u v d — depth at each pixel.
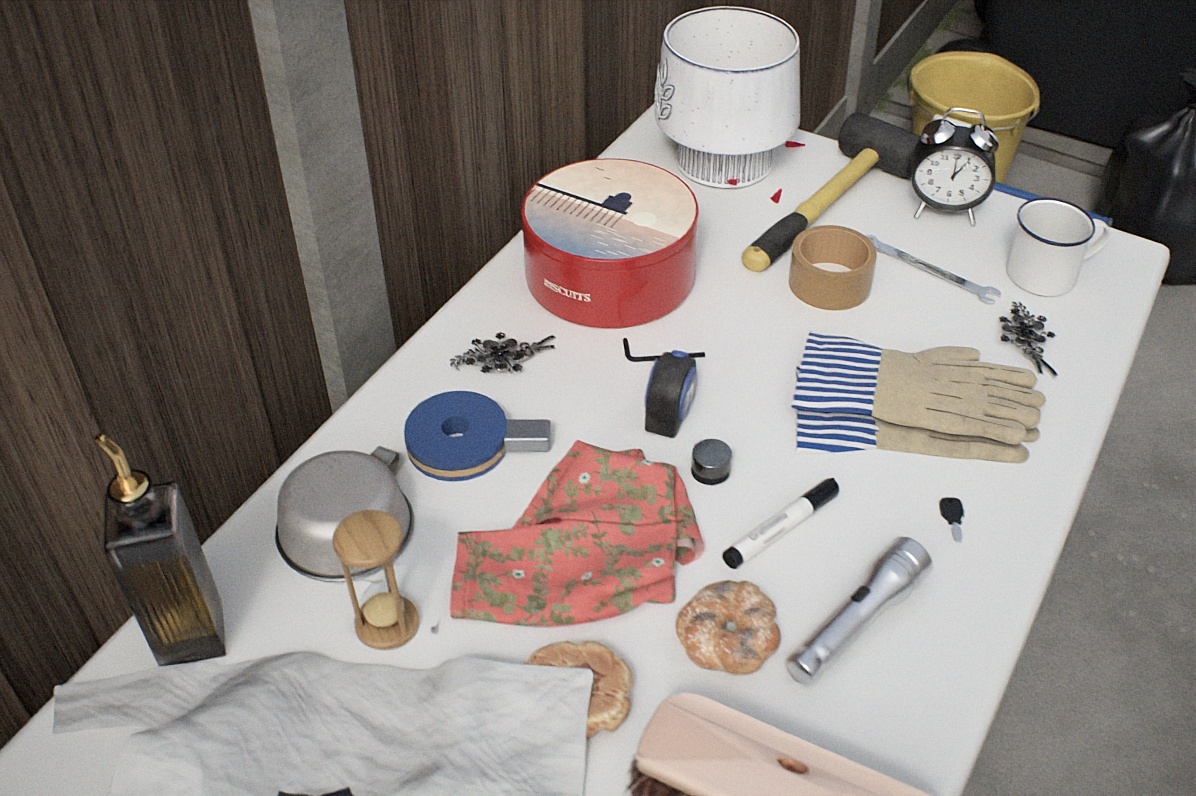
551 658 1.023
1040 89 2.907
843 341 1.305
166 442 1.193
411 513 1.167
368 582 1.115
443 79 1.392
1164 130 2.419
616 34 1.723
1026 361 1.316
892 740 0.994
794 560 1.129
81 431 1.080
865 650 1.058
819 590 1.104
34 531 1.069
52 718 1.009
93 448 1.101
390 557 0.984
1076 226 1.393
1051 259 1.354
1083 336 1.344
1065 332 1.349
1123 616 1.959
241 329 1.232
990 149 1.407
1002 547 1.135
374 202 1.363
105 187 1.008
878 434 1.235
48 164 0.946
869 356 1.288
